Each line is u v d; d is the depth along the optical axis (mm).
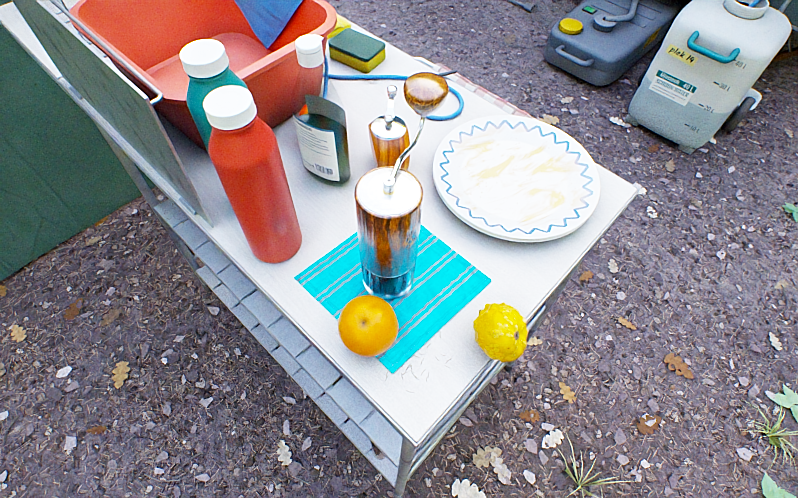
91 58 541
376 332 508
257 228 559
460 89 840
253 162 473
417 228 494
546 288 610
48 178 1441
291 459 1216
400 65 878
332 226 664
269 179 503
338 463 1213
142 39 823
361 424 860
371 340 508
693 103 1713
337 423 1150
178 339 1406
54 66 870
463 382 539
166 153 563
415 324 578
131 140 704
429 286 609
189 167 726
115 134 767
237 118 439
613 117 1989
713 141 1915
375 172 482
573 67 2088
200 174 718
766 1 1532
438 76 513
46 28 644
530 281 616
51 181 1452
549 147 738
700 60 1609
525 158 730
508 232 632
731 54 1516
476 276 619
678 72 1686
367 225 472
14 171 1366
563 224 643
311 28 774
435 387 536
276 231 573
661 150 1880
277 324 965
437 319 582
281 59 657
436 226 666
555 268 628
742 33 1506
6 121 1284
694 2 1619
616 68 2001
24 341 1397
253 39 909
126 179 1626
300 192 699
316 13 747
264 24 839
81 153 1477
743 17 1530
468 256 637
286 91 733
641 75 2026
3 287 1498
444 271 622
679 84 1707
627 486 1187
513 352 505
